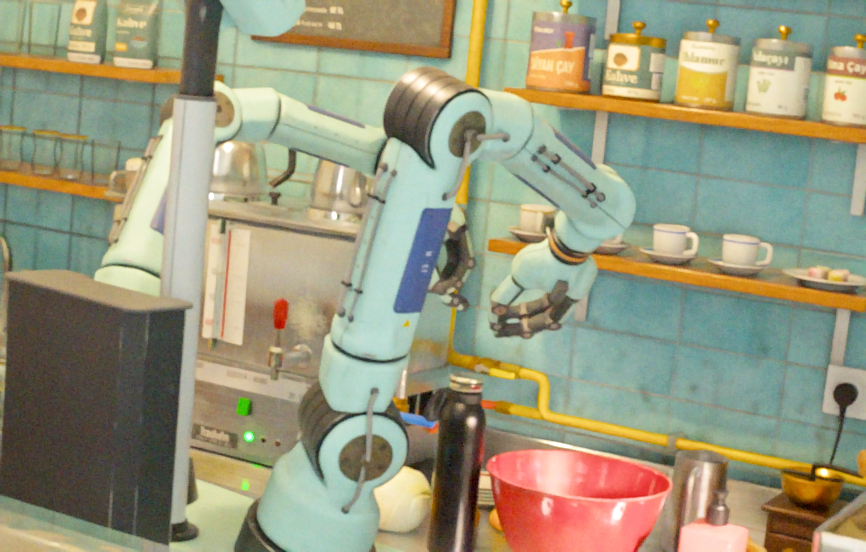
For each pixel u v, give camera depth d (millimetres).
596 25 2788
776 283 2605
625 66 2692
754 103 2601
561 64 2754
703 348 2895
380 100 3167
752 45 2808
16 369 1969
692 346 2905
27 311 1949
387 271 1875
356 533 1985
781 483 2844
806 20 2759
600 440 3002
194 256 2023
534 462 2652
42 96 3576
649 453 2958
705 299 2886
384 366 1914
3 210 3656
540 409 3006
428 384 2978
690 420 2917
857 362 2763
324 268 2769
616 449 2989
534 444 3045
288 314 2810
